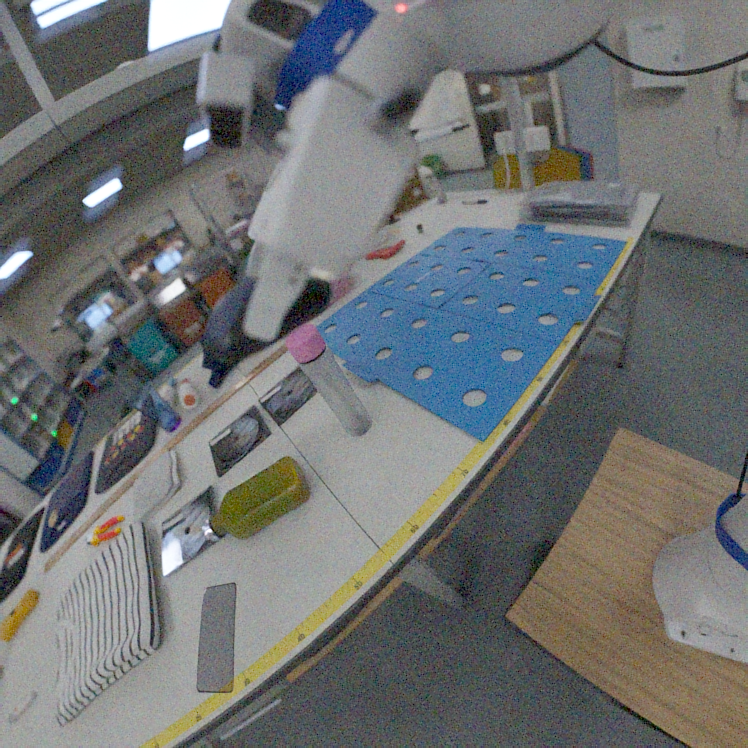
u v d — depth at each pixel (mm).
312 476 477
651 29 908
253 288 170
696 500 347
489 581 929
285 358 788
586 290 547
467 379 498
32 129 208
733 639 192
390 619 942
